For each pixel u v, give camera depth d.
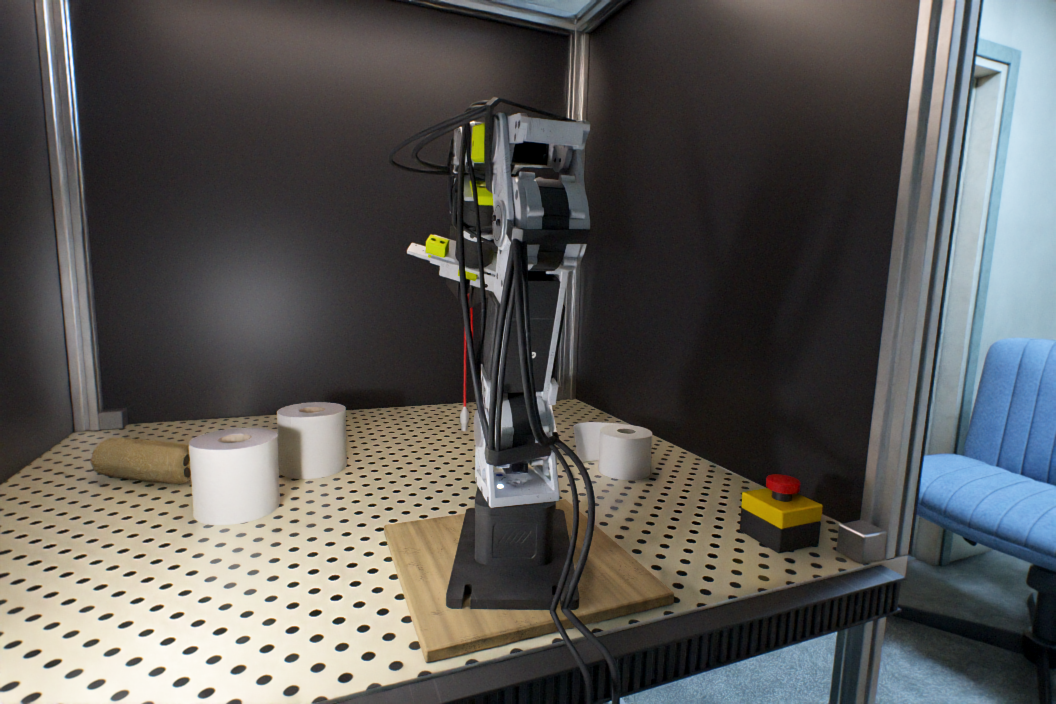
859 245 0.735
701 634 0.529
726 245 0.964
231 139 1.158
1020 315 2.402
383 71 1.251
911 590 2.218
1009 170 2.232
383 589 0.581
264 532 0.699
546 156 0.576
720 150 0.970
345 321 1.295
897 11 0.680
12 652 0.472
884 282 0.705
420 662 0.473
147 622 0.516
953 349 2.318
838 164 0.760
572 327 1.486
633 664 0.505
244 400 1.237
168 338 1.165
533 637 0.510
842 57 0.750
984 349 2.336
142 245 1.125
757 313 0.903
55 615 0.523
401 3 1.245
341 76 1.220
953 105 0.611
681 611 0.558
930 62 0.616
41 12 0.987
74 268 1.064
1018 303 2.384
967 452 2.163
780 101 0.847
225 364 1.213
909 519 0.678
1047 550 1.535
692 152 1.039
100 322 1.116
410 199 1.312
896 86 0.684
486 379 0.587
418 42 1.270
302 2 1.172
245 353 1.225
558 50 1.399
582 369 1.473
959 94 0.606
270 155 1.189
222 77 1.137
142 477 0.834
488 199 0.706
